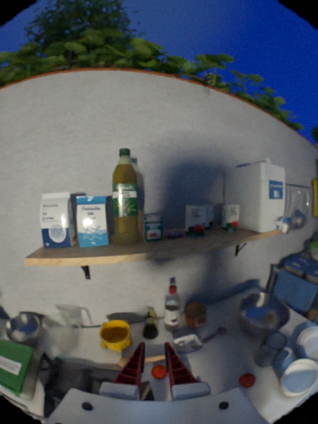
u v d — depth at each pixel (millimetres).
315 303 644
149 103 534
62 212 357
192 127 596
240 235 458
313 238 1066
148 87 523
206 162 630
